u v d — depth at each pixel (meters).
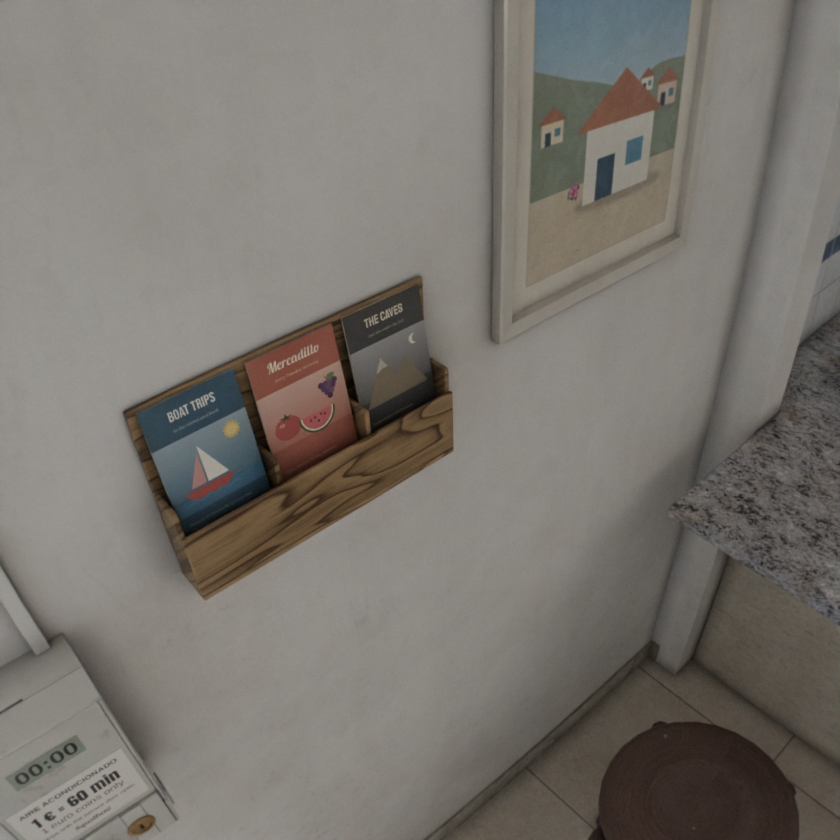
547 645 1.581
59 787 0.682
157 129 0.557
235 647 0.912
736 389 1.502
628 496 1.484
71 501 0.663
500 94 0.754
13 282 0.539
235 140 0.605
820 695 1.779
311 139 0.652
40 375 0.589
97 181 0.546
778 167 1.219
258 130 0.614
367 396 0.822
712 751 1.248
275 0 0.565
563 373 1.107
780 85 1.143
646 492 1.537
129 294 0.609
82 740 0.675
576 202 0.930
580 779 1.866
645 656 2.117
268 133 0.622
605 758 1.906
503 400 1.038
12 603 0.654
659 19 0.866
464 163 0.784
